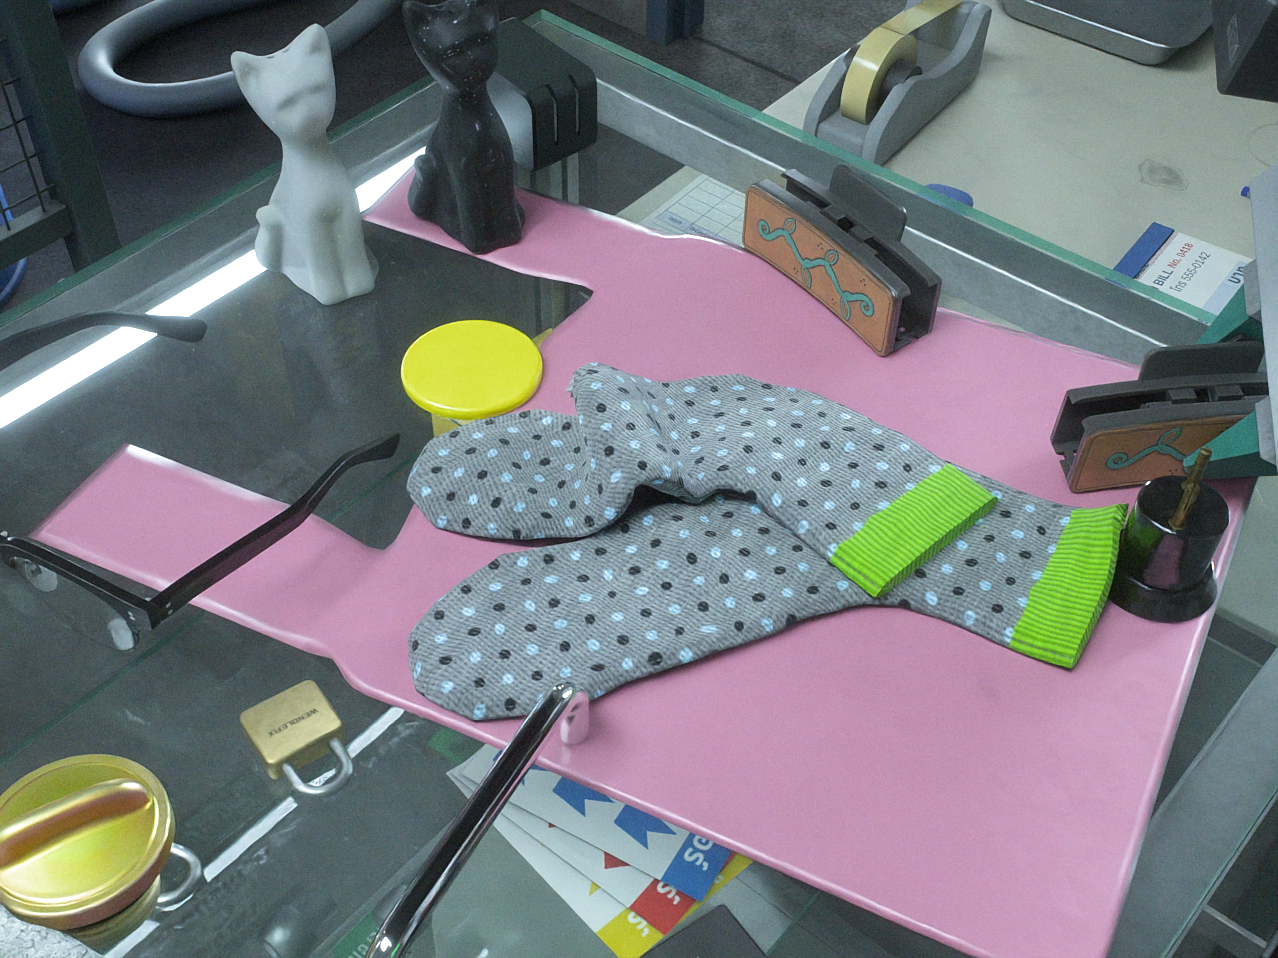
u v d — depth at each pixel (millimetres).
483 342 646
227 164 2345
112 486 596
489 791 465
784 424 601
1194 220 1032
